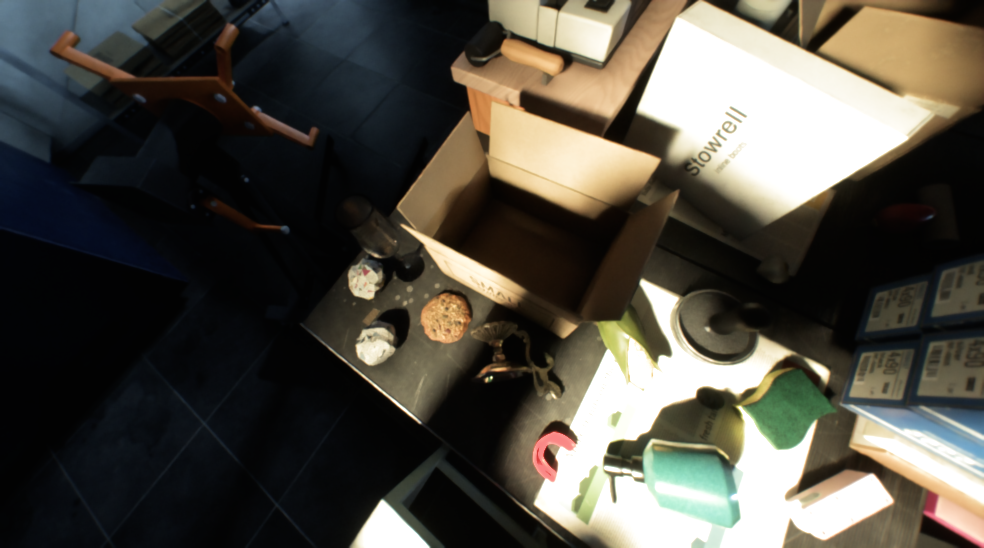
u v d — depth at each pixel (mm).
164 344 1459
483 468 461
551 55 463
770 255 489
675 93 459
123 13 1924
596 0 445
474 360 517
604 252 553
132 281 1290
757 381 459
